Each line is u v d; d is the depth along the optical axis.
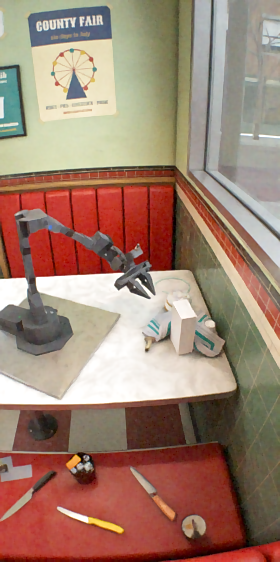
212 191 1.089
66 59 1.314
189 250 1.459
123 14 1.214
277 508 0.570
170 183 1.696
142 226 1.744
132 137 1.579
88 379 0.886
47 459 0.922
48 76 1.352
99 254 1.009
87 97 1.435
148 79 1.410
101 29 1.247
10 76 1.317
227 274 0.938
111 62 1.345
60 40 1.257
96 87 1.411
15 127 1.469
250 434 0.758
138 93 1.448
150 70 1.385
